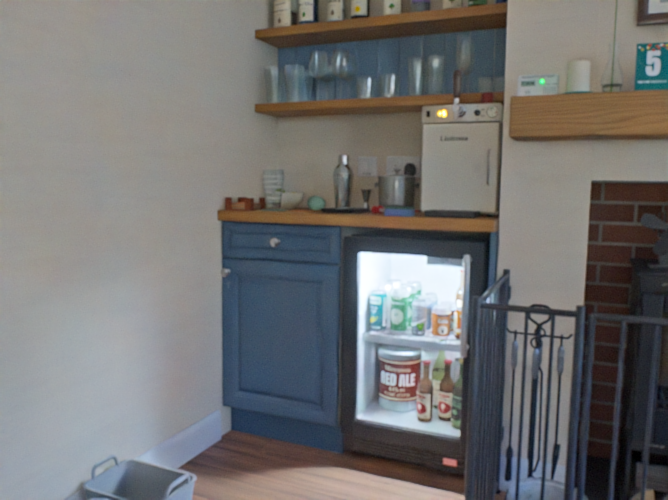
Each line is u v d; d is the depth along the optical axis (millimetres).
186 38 2055
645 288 1724
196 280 2187
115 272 1807
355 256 2085
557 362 1749
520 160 1883
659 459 1952
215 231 2281
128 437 1898
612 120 1618
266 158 2606
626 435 1849
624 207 2111
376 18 2236
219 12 2224
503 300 1846
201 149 2171
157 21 1915
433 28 2266
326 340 2163
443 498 1934
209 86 2193
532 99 1698
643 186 2080
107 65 1730
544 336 1760
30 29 1486
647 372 1714
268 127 2607
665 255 1792
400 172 2455
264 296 2256
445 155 2059
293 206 2535
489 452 1769
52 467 1625
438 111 2055
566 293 1862
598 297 2173
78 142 1648
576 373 1324
